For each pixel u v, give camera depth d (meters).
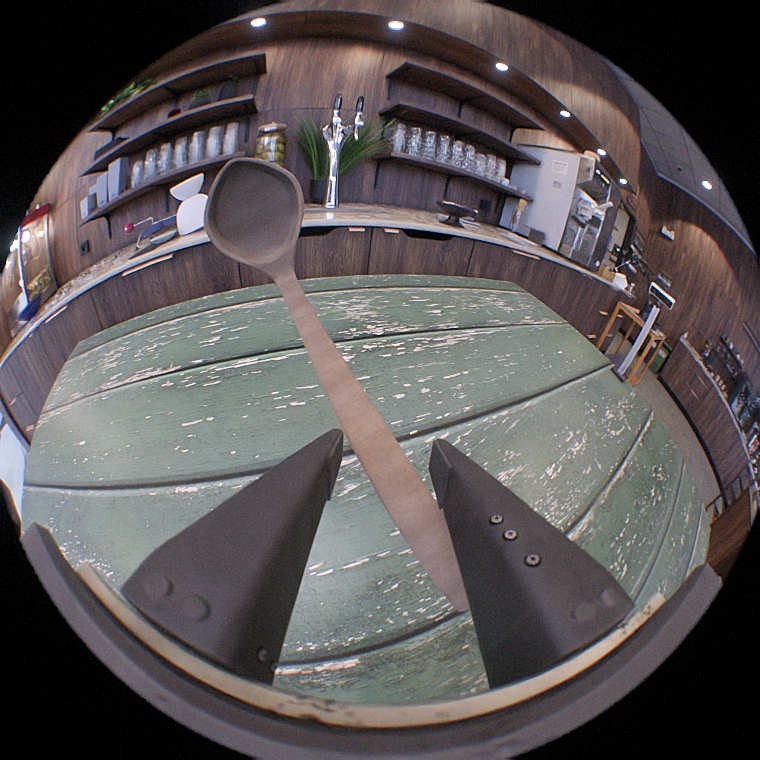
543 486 0.274
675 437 1.423
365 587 0.181
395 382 0.384
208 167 0.628
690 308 1.583
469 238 0.798
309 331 0.147
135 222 0.653
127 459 0.207
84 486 0.141
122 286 0.426
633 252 1.201
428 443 0.312
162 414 0.275
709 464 1.046
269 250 0.162
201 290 0.591
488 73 0.475
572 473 0.289
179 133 0.429
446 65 0.491
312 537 0.059
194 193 0.458
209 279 0.582
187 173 0.587
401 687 0.097
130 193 0.409
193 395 0.311
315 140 0.762
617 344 2.820
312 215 0.648
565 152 0.714
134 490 0.184
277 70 0.369
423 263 0.812
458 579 0.075
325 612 0.157
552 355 0.523
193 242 0.469
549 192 0.994
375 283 0.657
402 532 0.083
